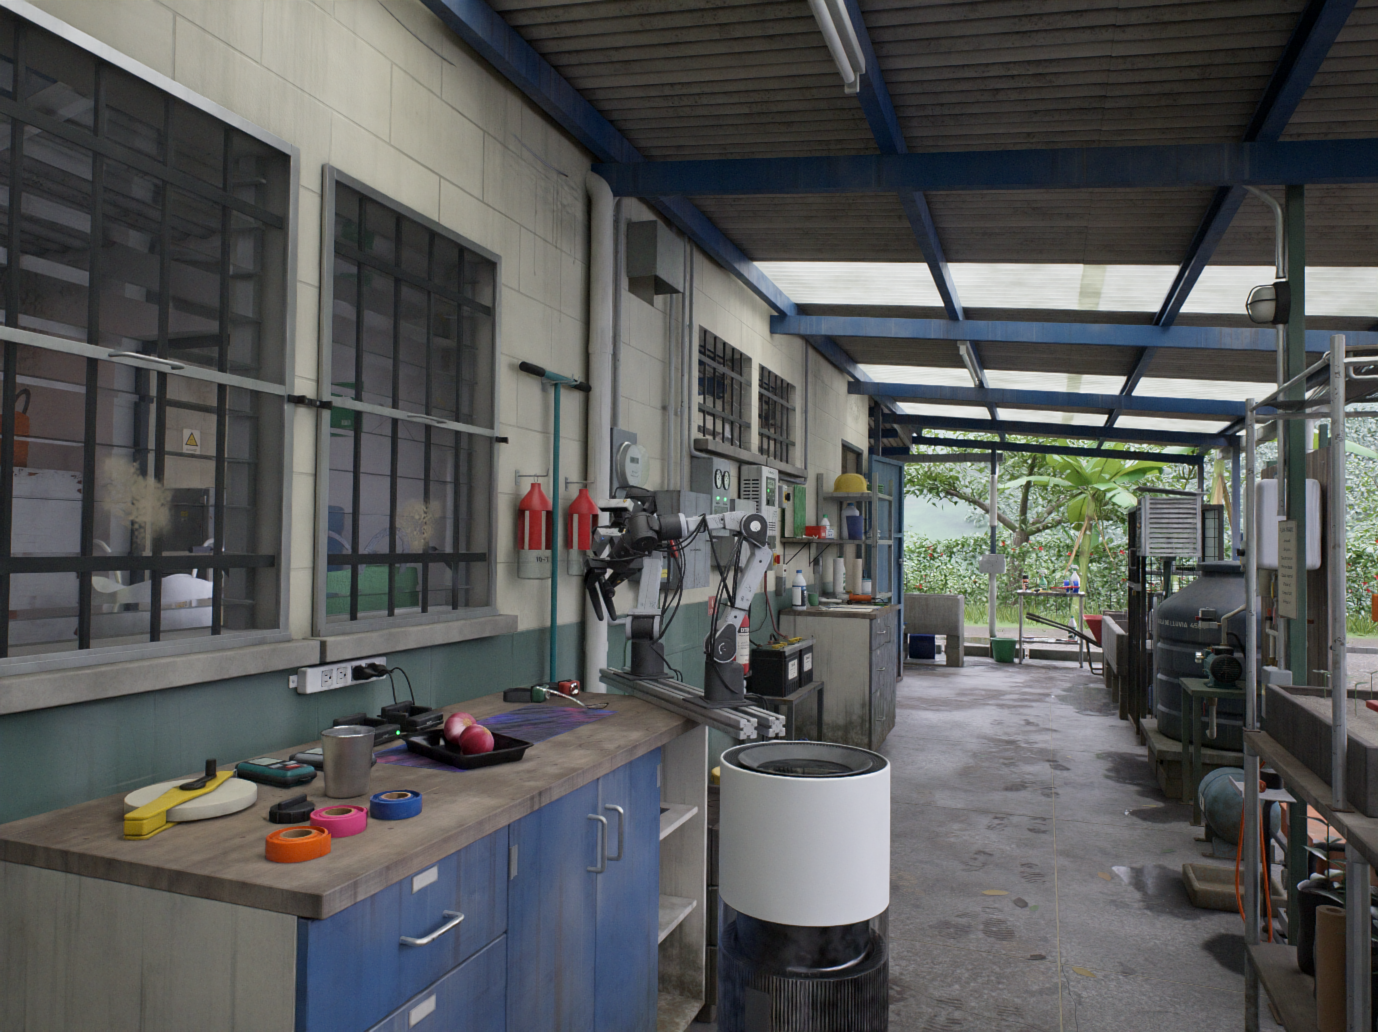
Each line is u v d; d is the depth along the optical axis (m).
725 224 4.173
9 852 1.274
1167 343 4.677
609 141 3.159
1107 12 2.233
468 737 1.743
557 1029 1.660
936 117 2.889
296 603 1.985
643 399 3.699
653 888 2.066
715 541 4.029
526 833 1.558
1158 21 2.223
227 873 1.155
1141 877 3.675
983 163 2.809
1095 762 5.634
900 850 3.965
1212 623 4.608
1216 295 4.444
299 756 1.674
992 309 5.165
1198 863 3.848
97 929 1.215
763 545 2.167
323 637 2.009
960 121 2.878
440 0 2.278
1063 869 3.756
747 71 2.711
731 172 3.085
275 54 1.927
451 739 1.846
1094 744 6.149
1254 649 2.457
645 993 2.026
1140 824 4.381
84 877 1.225
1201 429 8.919
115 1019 1.199
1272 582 3.955
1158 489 5.798
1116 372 6.551
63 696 1.441
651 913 2.056
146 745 1.654
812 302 5.444
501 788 1.567
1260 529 3.678
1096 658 10.567
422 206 2.383
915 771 5.354
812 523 6.398
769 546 4.939
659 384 3.852
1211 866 3.605
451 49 2.498
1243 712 4.680
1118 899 3.443
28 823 1.345
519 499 2.827
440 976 1.338
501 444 2.733
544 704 2.376
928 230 3.668
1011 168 2.781
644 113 3.074
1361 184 3.025
